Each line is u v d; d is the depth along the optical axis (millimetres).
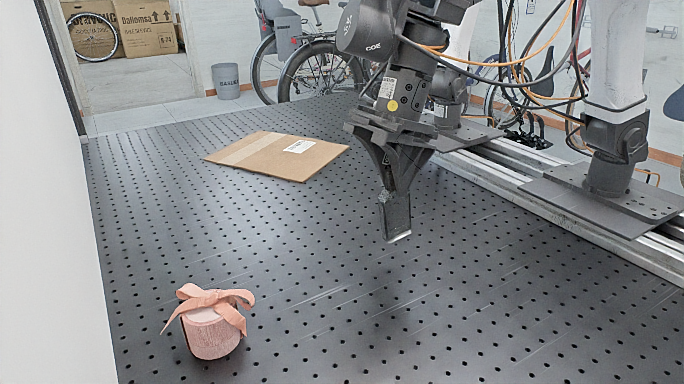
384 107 500
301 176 909
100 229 750
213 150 1060
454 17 458
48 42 1014
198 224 757
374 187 866
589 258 646
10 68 390
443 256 659
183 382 470
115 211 805
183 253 682
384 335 522
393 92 492
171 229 745
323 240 704
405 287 598
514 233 709
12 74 391
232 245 698
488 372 472
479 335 519
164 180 917
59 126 688
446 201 809
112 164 999
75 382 276
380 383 463
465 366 480
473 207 787
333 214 777
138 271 644
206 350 487
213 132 1175
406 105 492
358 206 800
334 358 494
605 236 665
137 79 5128
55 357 246
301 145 1061
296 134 1146
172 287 610
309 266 645
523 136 3158
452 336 518
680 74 2548
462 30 895
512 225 731
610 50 579
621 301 564
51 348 243
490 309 557
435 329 529
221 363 491
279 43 3354
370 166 955
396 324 538
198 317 478
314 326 538
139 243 709
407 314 552
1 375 162
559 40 3133
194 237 721
